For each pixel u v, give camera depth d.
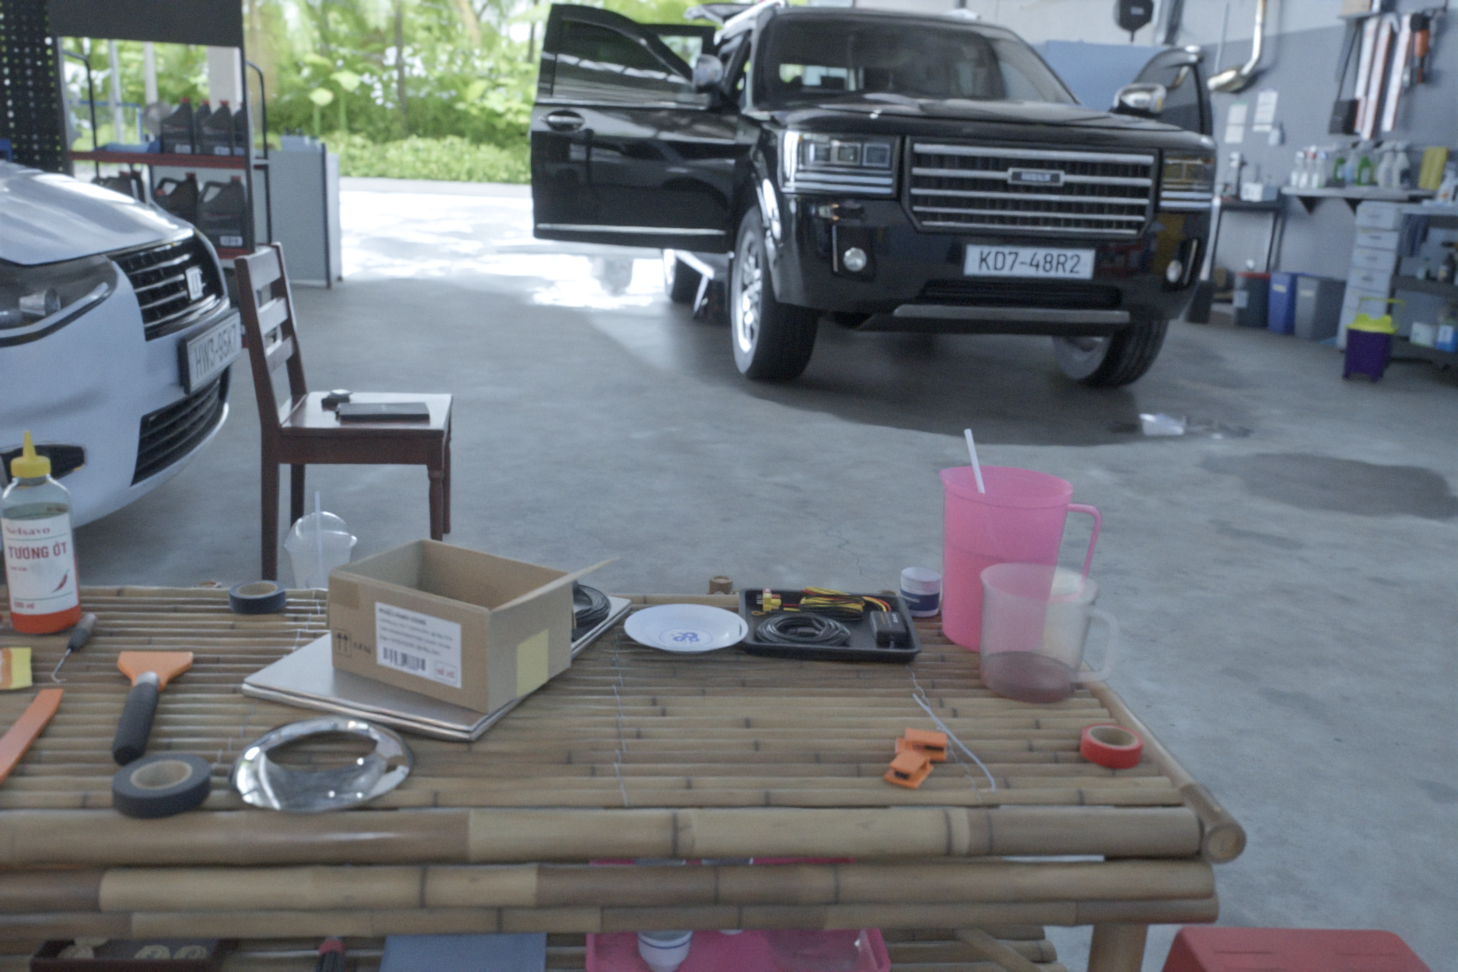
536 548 3.041
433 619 1.101
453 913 0.995
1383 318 6.216
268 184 5.187
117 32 4.625
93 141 5.032
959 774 1.087
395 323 6.670
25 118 5.979
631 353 6.071
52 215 2.534
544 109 6.093
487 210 18.776
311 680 1.148
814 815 0.998
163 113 9.100
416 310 7.227
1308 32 8.413
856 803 1.033
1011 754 1.120
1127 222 4.818
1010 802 1.047
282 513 3.219
